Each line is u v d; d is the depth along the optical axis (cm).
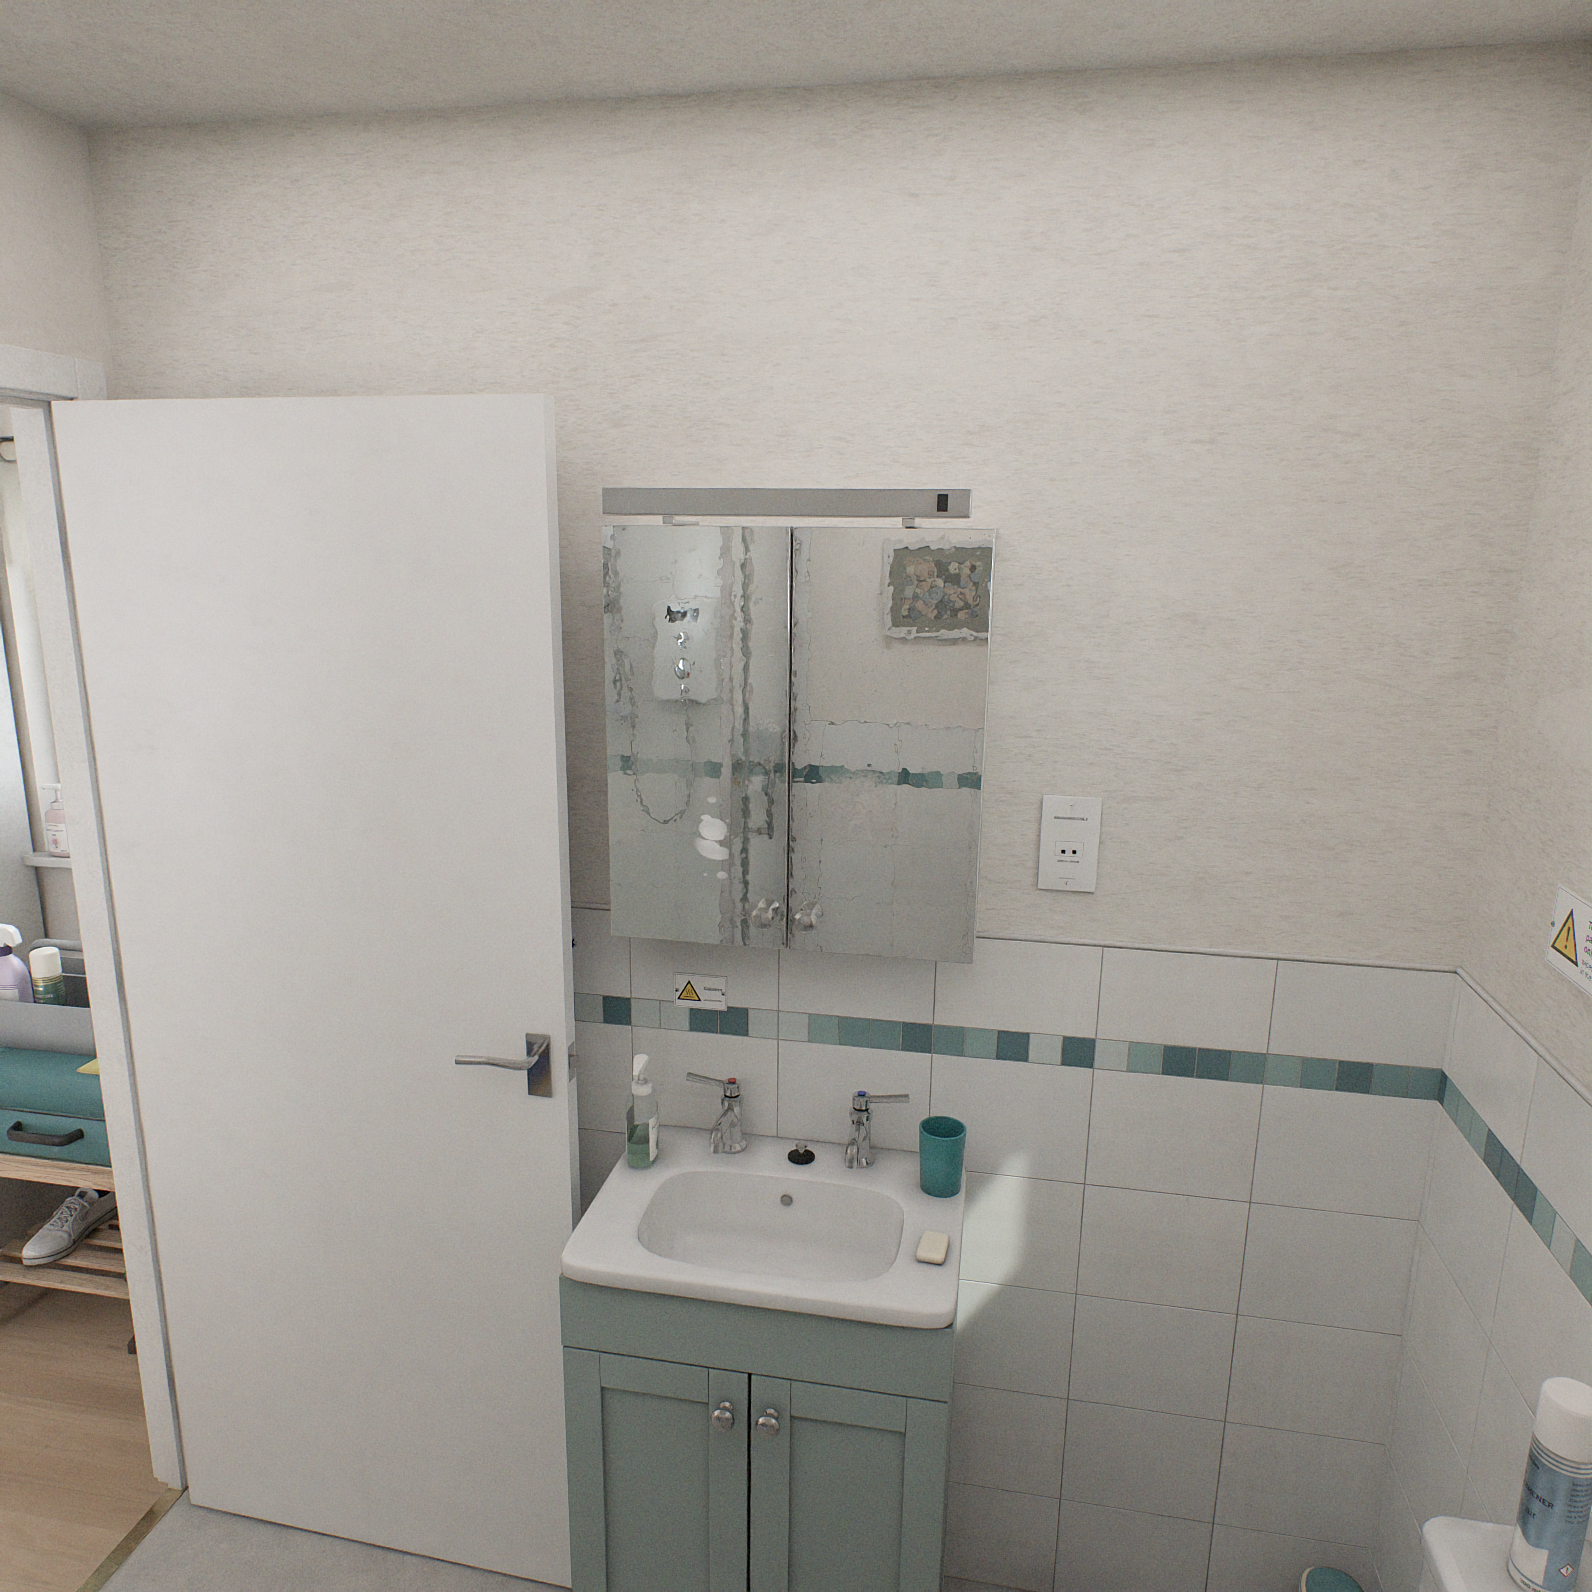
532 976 176.1
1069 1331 189.9
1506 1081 147.8
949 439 163.4
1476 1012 158.0
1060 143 152.6
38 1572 204.1
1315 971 169.4
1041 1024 179.1
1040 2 131.4
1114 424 158.9
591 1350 161.8
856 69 151.0
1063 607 165.5
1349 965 168.4
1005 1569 202.5
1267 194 149.4
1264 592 160.0
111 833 187.8
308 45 145.4
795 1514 162.1
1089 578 164.0
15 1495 220.2
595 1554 169.5
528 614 163.3
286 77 155.9
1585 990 130.4
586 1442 165.2
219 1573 204.3
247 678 175.8
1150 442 158.5
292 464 166.3
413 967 180.5
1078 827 171.2
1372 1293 178.6
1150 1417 190.6
